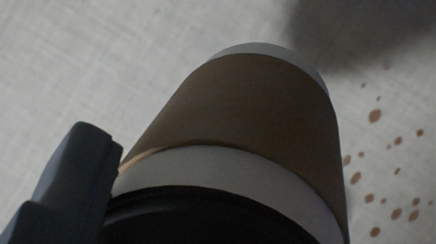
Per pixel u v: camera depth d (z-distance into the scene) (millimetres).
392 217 303
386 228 305
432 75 288
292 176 182
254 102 203
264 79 217
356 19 284
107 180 158
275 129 194
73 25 289
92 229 144
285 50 244
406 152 296
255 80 216
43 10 288
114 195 175
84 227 143
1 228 311
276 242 161
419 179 299
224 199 163
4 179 306
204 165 175
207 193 163
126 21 287
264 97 207
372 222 304
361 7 283
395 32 285
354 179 300
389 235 305
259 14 285
